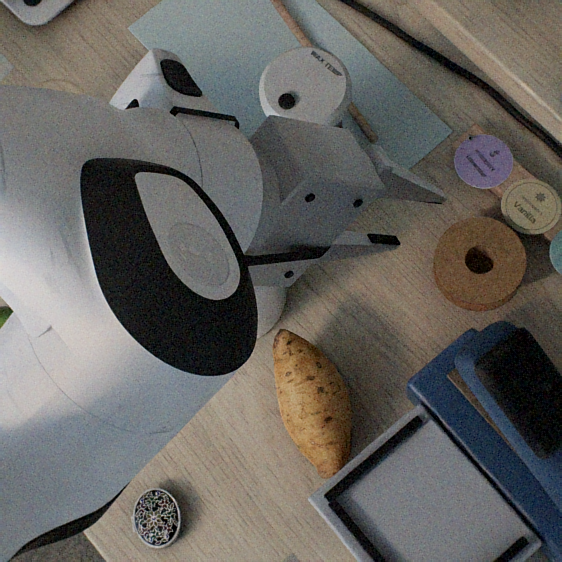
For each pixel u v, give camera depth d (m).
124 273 0.460
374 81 0.959
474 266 0.902
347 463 0.859
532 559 0.827
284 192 0.618
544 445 0.692
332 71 0.812
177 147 0.556
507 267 0.876
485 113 0.944
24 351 0.489
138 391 0.470
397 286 0.901
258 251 0.650
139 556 0.849
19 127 0.487
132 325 0.456
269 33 0.981
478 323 0.887
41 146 0.489
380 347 0.886
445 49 0.965
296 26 0.972
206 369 0.471
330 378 0.837
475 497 0.799
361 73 0.962
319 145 0.640
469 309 0.889
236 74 0.971
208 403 0.882
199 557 0.845
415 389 0.830
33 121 0.494
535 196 0.901
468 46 0.549
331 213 0.653
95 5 1.005
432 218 0.917
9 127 0.484
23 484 0.507
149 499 0.848
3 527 0.489
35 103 0.503
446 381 0.829
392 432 0.818
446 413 0.822
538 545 0.786
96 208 0.477
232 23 0.987
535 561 0.827
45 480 0.507
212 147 0.572
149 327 0.457
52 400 0.483
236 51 0.978
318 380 0.833
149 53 0.628
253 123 0.955
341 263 0.911
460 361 0.708
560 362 0.872
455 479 0.804
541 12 0.543
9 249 0.472
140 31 0.991
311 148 0.631
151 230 0.468
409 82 0.958
